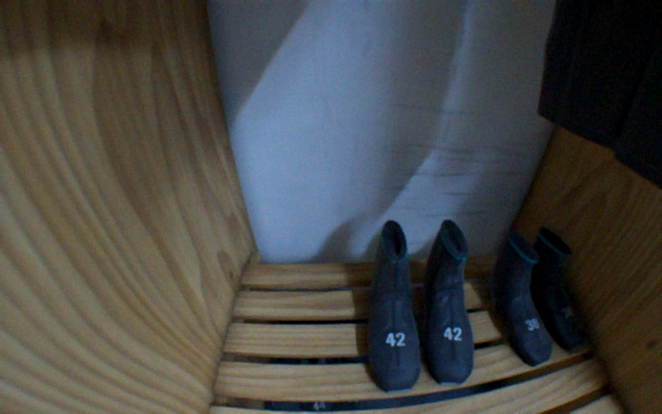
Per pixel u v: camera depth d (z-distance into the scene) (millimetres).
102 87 177
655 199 256
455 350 384
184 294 331
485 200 641
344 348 444
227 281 498
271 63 434
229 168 527
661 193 244
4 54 79
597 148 377
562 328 390
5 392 75
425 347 415
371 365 395
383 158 566
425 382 381
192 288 356
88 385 146
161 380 248
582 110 209
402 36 403
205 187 414
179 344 301
